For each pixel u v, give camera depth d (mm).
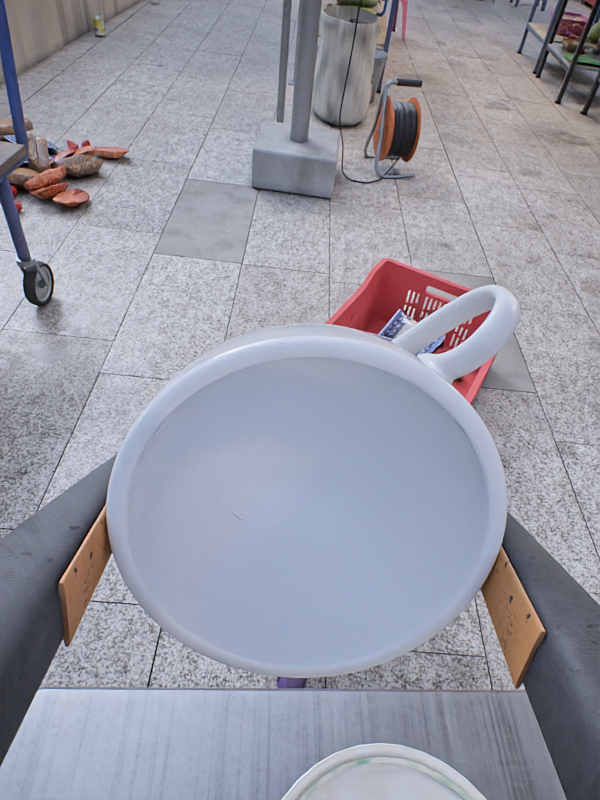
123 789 381
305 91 2070
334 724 424
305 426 174
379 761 389
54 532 116
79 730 402
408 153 2428
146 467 138
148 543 141
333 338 111
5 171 1248
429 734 426
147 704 419
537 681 111
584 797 92
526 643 116
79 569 113
